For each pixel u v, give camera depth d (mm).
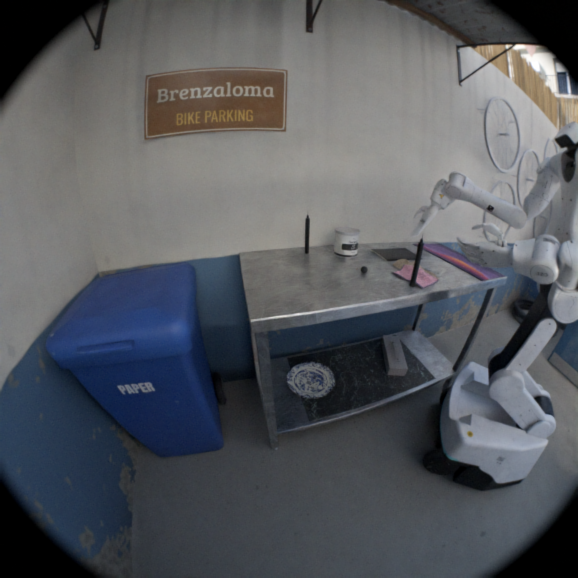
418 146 1024
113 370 547
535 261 335
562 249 284
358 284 767
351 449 1018
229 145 837
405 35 688
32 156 384
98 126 618
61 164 553
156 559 441
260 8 536
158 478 802
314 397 1080
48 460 334
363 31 666
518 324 1866
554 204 1599
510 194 1359
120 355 515
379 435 1077
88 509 381
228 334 1258
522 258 371
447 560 415
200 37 560
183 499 735
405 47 728
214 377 1212
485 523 505
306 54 701
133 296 629
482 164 1167
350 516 705
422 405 1220
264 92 757
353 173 1024
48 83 321
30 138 348
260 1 514
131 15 386
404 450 976
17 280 388
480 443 623
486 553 367
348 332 1491
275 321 607
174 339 546
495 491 630
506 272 1797
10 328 343
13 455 216
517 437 585
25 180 380
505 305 2092
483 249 473
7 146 261
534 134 1140
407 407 1222
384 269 888
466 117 983
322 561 526
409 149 1023
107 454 646
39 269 493
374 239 1222
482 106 958
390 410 1217
